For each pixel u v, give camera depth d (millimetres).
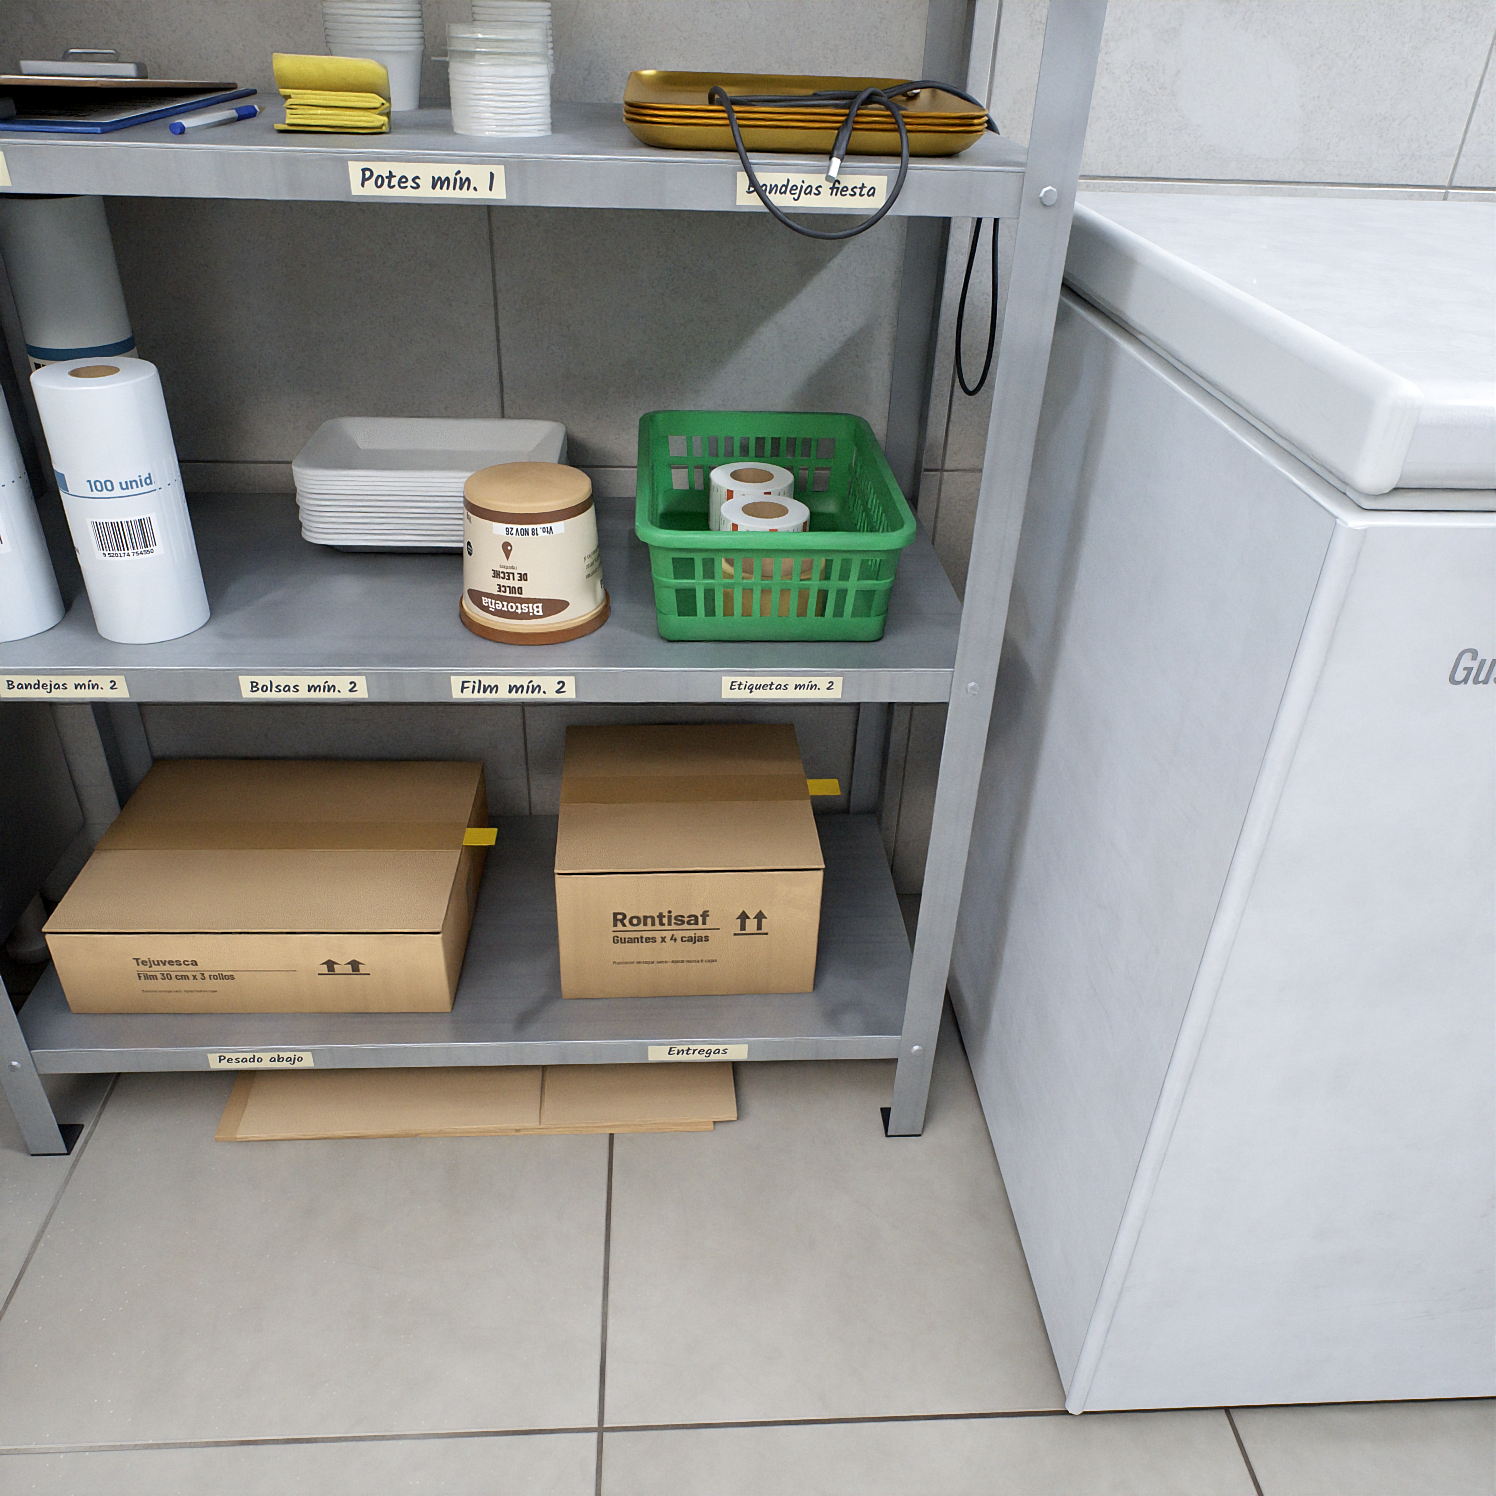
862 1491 963
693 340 1208
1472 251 866
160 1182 1185
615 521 1214
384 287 1166
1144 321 829
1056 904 1018
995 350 1229
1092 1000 934
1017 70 1098
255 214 1127
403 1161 1215
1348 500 613
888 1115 1278
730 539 931
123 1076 1296
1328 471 626
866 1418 1013
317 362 1199
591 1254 1133
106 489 898
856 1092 1309
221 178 760
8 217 947
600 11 1057
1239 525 697
